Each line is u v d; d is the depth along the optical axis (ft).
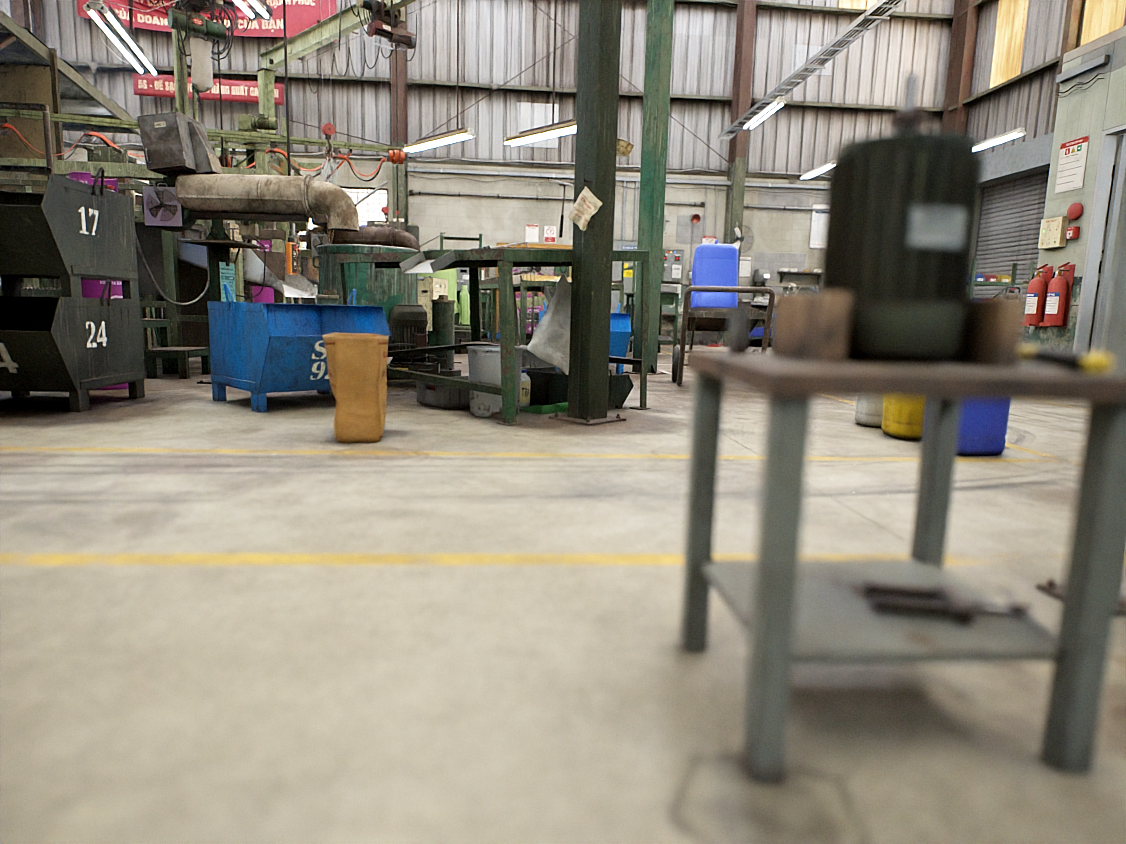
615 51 11.393
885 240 2.970
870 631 3.077
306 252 29.861
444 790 2.752
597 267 11.733
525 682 3.570
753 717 2.831
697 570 3.884
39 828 2.496
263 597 4.512
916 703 3.477
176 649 3.806
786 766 2.959
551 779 2.835
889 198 2.944
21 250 10.991
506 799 2.712
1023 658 2.935
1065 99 19.416
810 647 2.911
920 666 3.851
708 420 3.759
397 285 16.852
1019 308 2.976
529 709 3.329
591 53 11.274
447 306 17.988
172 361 18.110
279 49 37.096
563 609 4.458
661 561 5.373
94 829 2.499
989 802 2.772
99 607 4.298
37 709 3.216
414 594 4.626
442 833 2.527
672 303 31.023
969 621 3.164
